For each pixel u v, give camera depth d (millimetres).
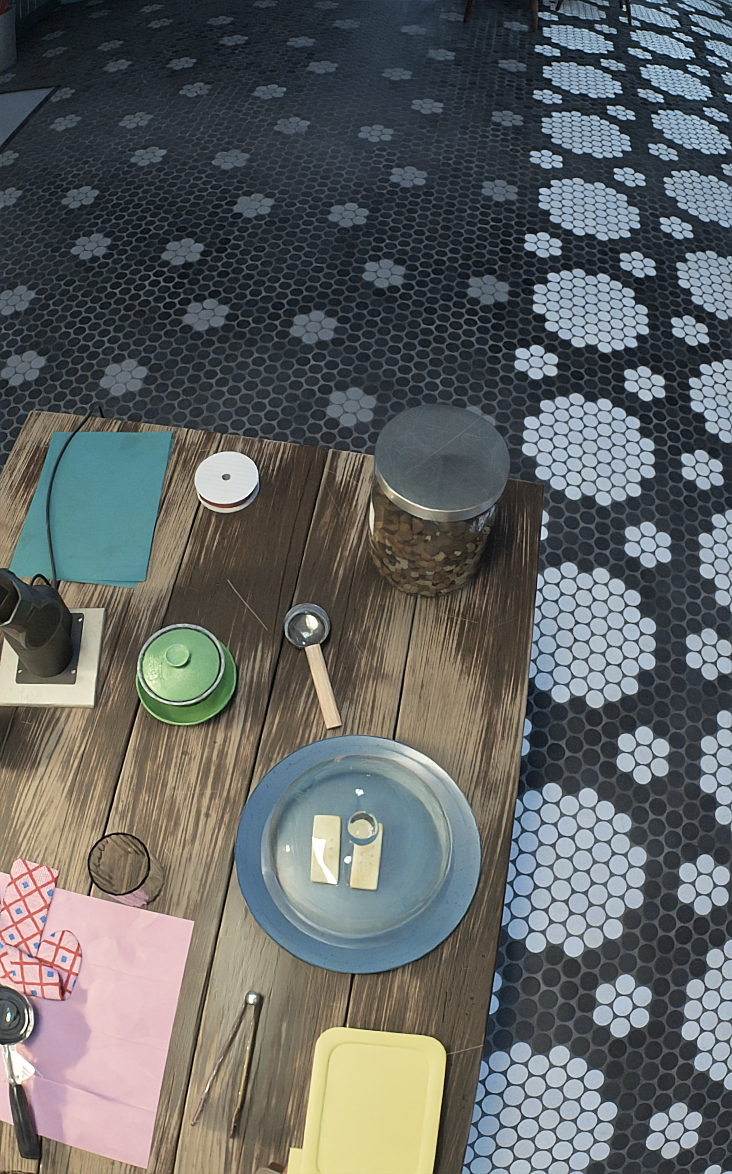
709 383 2366
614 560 2067
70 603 1062
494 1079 1516
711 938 1654
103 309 2395
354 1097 752
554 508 2128
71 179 2722
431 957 887
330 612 1073
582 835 1754
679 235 2699
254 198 2663
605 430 2255
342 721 1008
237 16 3451
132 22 3465
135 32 3386
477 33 3413
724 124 3173
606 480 2177
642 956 1636
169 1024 838
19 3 3253
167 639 969
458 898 906
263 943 886
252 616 1065
